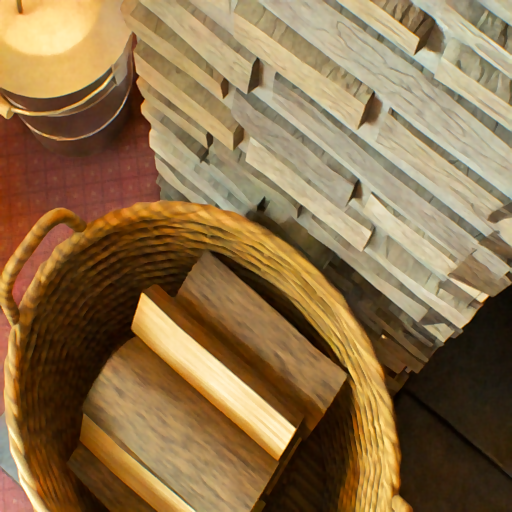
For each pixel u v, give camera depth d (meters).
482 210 0.725
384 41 0.646
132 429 1.018
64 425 1.154
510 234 0.719
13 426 0.953
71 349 1.173
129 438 1.022
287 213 1.080
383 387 0.986
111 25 1.203
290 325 1.100
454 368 1.361
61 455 1.105
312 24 0.680
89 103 1.261
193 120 1.038
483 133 0.634
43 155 1.450
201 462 1.002
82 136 1.361
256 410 1.035
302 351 1.087
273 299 1.171
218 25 0.821
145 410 1.019
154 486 1.031
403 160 0.755
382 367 0.995
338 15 0.656
